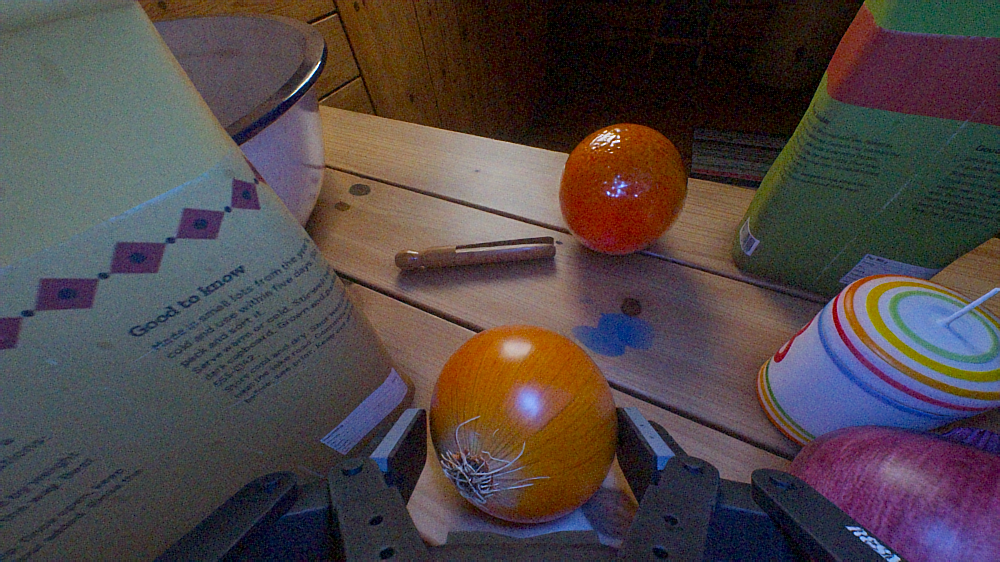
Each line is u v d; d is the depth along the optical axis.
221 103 0.340
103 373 0.076
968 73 0.125
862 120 0.148
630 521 0.149
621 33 2.292
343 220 0.289
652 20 2.172
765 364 0.177
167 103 0.072
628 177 0.185
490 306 0.224
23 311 0.063
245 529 0.073
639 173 0.184
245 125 0.165
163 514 0.103
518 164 0.322
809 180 0.172
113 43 0.068
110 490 0.089
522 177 0.309
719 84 1.929
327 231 0.281
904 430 0.114
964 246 0.161
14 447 0.071
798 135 0.174
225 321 0.090
